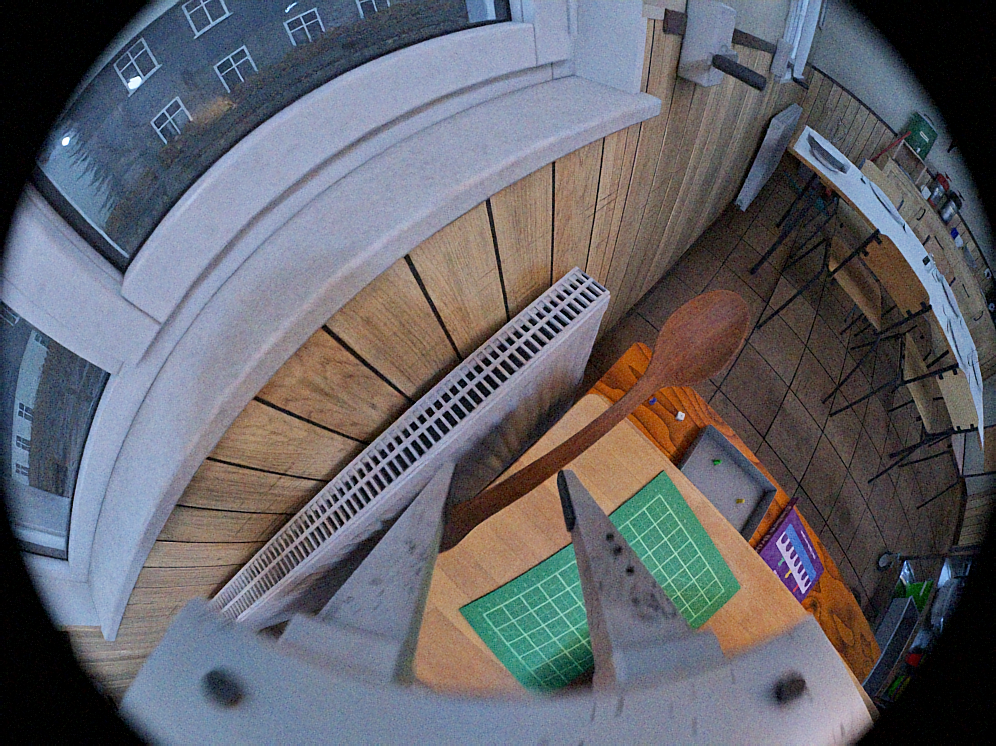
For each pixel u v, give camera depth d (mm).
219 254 205
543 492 367
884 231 461
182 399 190
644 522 336
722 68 184
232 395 190
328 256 214
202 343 207
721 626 265
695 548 313
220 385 187
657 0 146
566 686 261
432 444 409
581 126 248
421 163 243
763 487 551
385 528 498
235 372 189
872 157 810
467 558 347
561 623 303
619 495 355
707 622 273
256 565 358
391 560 74
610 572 75
